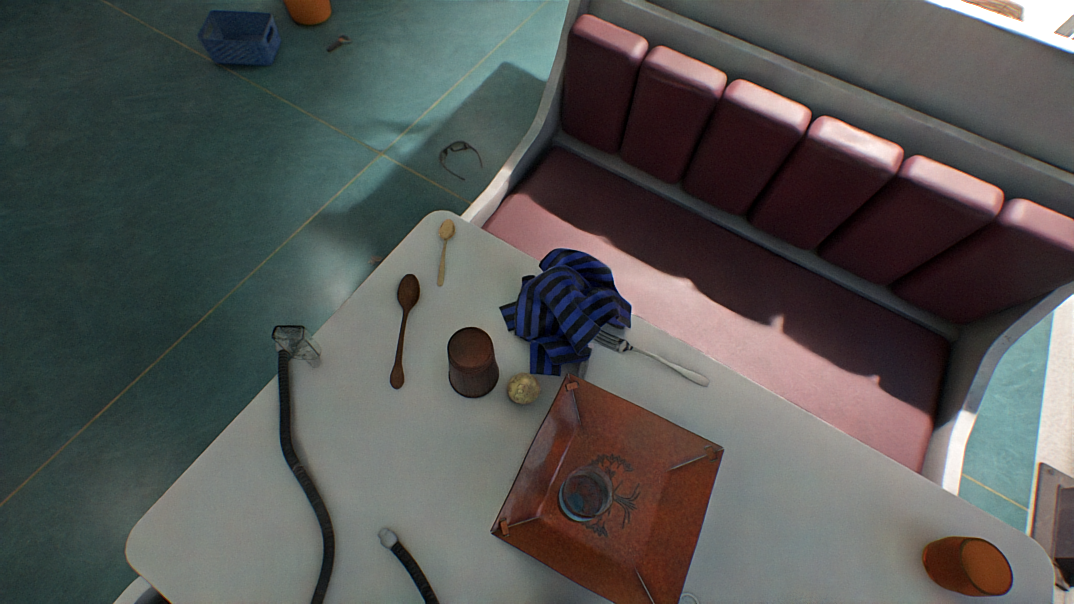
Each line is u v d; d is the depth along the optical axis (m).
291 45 2.250
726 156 1.150
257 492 0.692
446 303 0.845
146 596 0.847
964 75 0.937
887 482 0.739
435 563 0.662
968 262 1.017
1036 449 1.532
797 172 1.072
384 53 2.254
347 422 0.743
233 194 1.844
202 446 1.421
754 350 1.136
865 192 1.021
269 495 0.691
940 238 1.012
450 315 0.834
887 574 0.681
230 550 0.658
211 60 2.178
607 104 1.226
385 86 2.153
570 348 0.783
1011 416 1.578
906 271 1.136
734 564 0.678
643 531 0.690
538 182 1.340
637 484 0.719
